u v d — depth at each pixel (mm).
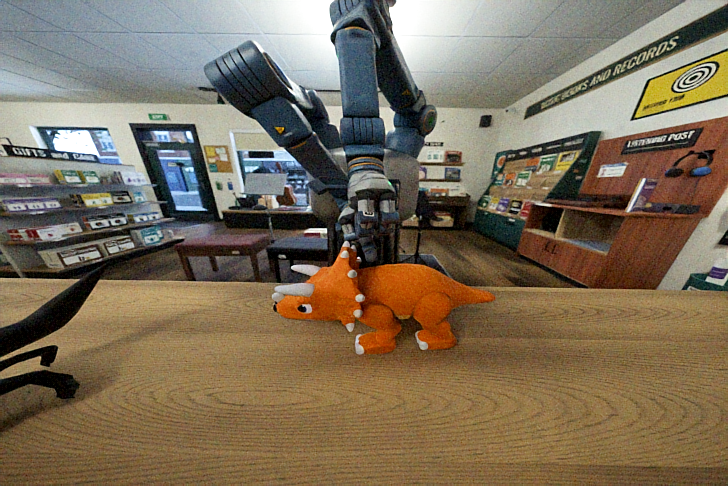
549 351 262
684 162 1438
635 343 278
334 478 146
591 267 1578
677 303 376
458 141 3755
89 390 205
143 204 2345
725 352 265
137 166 3981
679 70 1483
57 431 171
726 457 161
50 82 2864
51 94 3268
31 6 1605
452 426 179
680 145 1454
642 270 1503
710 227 1330
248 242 1602
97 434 170
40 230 1626
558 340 281
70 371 225
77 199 1891
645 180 1345
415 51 2075
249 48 259
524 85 2733
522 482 146
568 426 180
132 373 224
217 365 235
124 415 183
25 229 1626
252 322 308
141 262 2117
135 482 143
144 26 1796
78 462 153
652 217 1353
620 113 1846
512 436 172
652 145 1603
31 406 190
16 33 1905
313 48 2053
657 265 1486
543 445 167
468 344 272
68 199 1932
